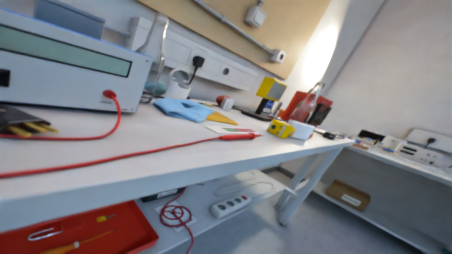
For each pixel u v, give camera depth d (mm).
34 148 139
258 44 884
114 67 240
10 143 137
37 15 236
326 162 1081
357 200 1440
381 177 1613
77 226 545
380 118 1642
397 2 1616
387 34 1646
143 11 550
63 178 117
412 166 975
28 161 123
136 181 141
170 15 587
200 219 739
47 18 243
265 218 1257
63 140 162
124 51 239
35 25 180
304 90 1571
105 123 230
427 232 1421
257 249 981
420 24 1515
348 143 888
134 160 163
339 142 751
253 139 372
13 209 96
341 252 1139
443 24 1433
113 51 231
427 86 1468
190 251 861
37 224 530
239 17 756
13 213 98
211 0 646
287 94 1412
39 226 531
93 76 232
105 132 204
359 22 1564
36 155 132
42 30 184
